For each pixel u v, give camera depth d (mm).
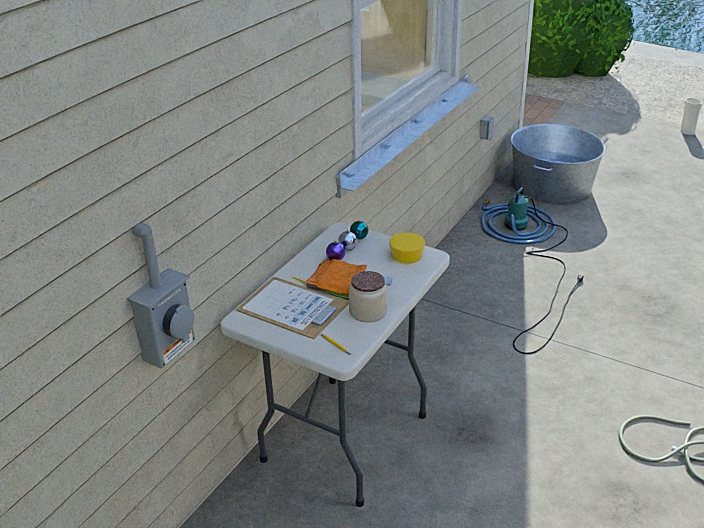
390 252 2809
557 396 3208
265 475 2882
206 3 2070
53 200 1785
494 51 4223
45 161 1728
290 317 2485
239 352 2715
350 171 3040
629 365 3358
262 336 2413
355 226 2845
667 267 4010
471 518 2691
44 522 2039
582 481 2813
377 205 3393
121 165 1955
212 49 2148
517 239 4261
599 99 6068
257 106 2404
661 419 3054
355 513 2724
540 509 2712
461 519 2689
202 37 2087
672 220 4428
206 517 2715
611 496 2745
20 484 1915
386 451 2975
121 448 2254
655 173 4947
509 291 3856
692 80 6488
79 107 1782
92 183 1882
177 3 1959
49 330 1877
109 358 2111
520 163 4599
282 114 2546
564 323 3627
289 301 2559
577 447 2959
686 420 3055
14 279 1741
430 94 3563
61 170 1787
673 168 5010
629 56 7023
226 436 2781
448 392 3249
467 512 2714
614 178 4888
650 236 4279
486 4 3912
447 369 3373
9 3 1516
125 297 2107
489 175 4722
